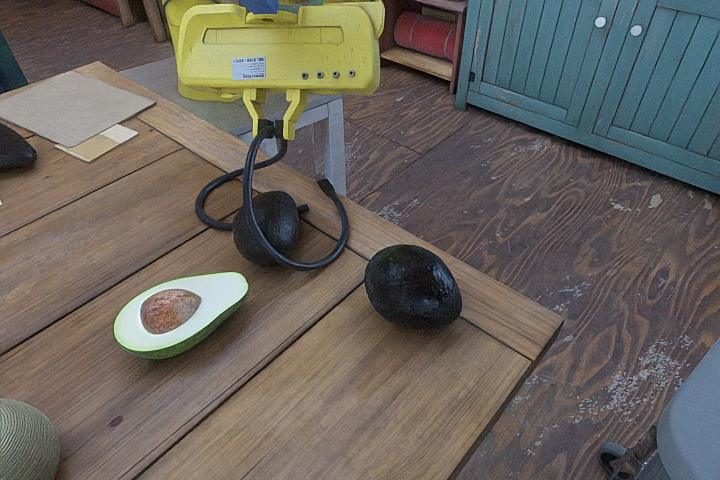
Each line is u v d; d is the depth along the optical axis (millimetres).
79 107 734
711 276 1483
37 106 737
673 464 241
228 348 429
